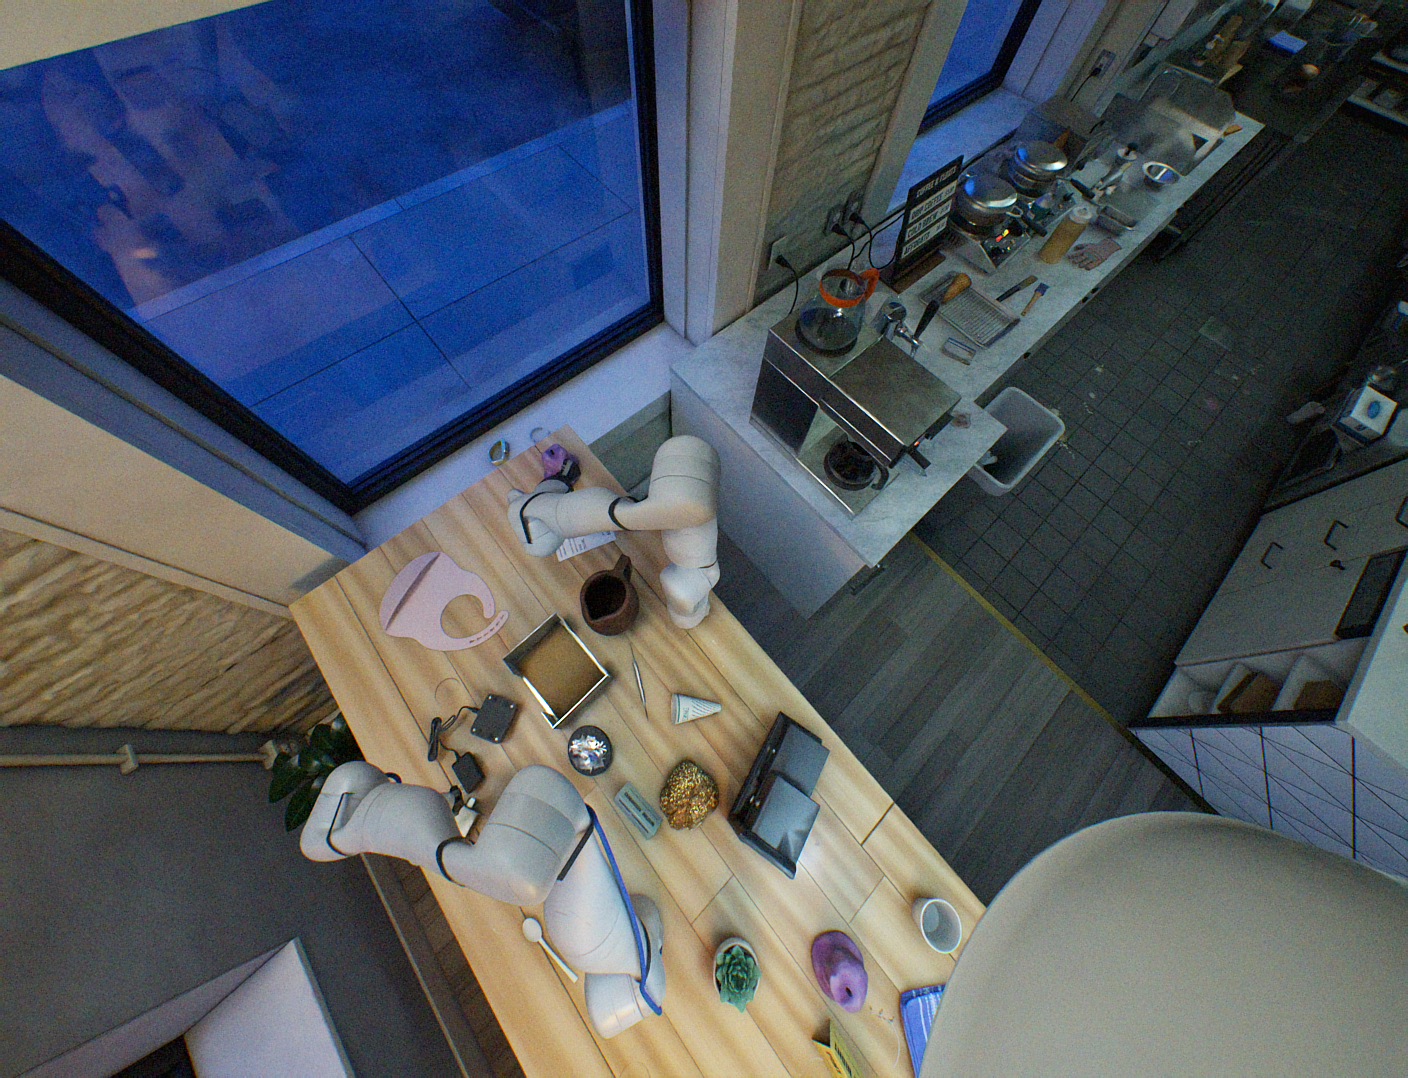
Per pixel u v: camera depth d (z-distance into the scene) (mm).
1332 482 2335
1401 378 2542
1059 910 401
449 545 1375
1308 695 1684
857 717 2172
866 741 2132
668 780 1132
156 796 1270
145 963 1024
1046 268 2205
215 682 1431
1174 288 3500
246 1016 1257
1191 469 2827
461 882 565
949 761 2112
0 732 1065
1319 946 318
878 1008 990
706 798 1111
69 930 954
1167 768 2136
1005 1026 363
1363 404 2367
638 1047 950
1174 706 2140
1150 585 2505
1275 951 321
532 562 1364
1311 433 2818
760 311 2013
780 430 1614
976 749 2137
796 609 2352
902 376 1297
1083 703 2239
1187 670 2190
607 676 1174
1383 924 327
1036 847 1988
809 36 1297
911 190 1796
